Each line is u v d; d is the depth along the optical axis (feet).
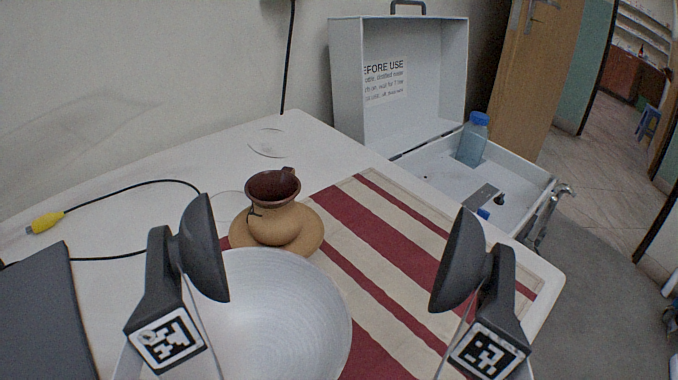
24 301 0.817
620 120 10.465
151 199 1.411
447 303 0.324
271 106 2.229
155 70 1.565
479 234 0.329
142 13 1.346
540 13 2.578
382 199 1.492
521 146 4.140
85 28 1.179
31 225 1.117
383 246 1.262
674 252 3.435
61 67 1.188
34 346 0.701
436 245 1.276
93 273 1.047
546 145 7.432
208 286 0.317
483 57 3.911
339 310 0.810
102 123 1.498
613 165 7.030
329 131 1.996
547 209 1.640
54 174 1.411
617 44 12.794
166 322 0.263
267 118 2.109
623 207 5.521
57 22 1.052
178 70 1.657
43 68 1.116
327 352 0.816
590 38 6.654
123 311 0.945
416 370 0.867
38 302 0.832
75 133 1.409
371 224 1.358
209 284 0.315
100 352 0.811
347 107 2.188
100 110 1.456
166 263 0.312
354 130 2.226
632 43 12.126
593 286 3.900
